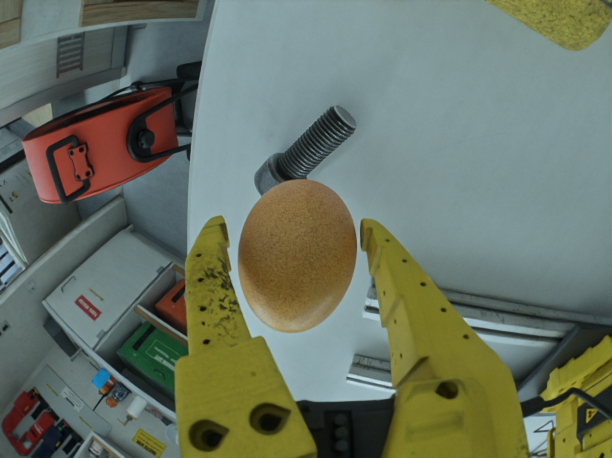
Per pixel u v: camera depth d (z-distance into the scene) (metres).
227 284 0.074
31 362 1.097
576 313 0.139
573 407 0.123
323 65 0.124
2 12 0.212
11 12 0.237
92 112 0.715
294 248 0.088
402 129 0.129
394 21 0.102
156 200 1.613
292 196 0.096
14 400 0.877
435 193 0.140
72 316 1.180
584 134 0.092
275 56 0.128
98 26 0.536
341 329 0.221
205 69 0.142
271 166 0.138
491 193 0.129
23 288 1.010
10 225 1.367
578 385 0.119
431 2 0.092
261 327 0.257
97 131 0.653
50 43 0.668
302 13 0.112
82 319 1.199
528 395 0.164
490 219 0.136
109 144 0.698
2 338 0.847
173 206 1.585
